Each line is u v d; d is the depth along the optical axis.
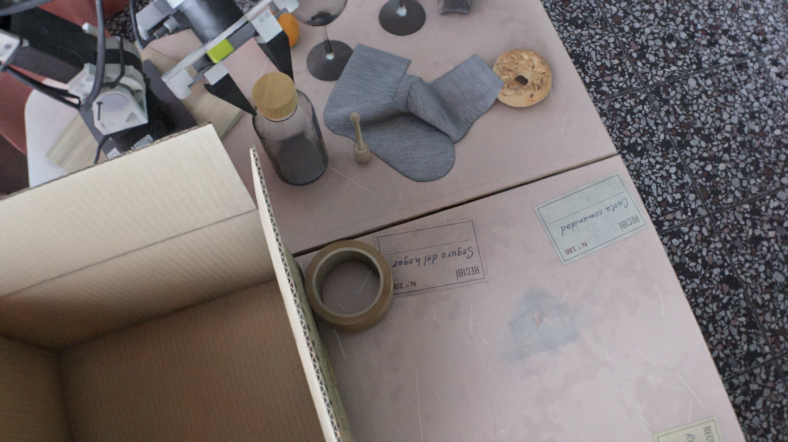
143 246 0.571
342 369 0.751
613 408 0.728
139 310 0.724
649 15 1.815
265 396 0.737
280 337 0.761
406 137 0.850
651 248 0.794
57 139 0.854
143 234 0.554
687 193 1.619
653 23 1.805
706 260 1.556
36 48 0.612
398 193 0.826
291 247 0.805
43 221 0.490
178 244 0.593
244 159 0.849
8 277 0.536
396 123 0.857
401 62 0.893
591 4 1.830
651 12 1.819
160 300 0.716
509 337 0.760
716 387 0.732
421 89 0.837
